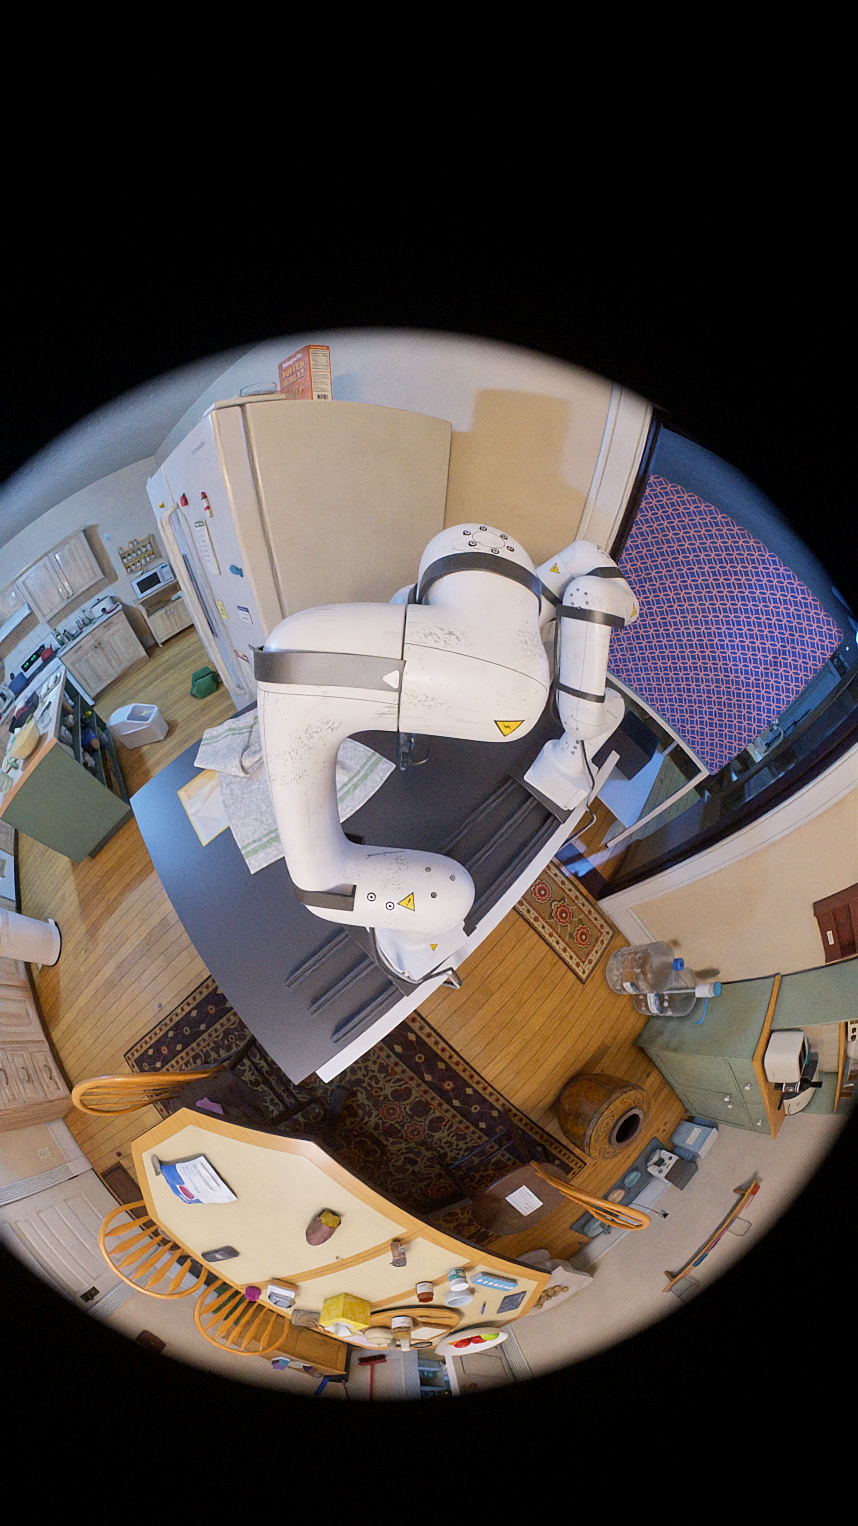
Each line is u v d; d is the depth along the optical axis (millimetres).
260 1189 446
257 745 678
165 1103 1063
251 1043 1098
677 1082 878
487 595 106
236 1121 537
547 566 287
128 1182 753
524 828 618
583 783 544
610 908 1375
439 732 159
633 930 1291
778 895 422
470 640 114
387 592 773
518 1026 1255
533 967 1355
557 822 624
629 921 1288
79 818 1297
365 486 375
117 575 1540
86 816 1338
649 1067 1075
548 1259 536
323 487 337
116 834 1652
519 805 639
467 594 109
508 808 636
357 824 623
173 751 1889
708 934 828
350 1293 257
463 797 645
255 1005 498
